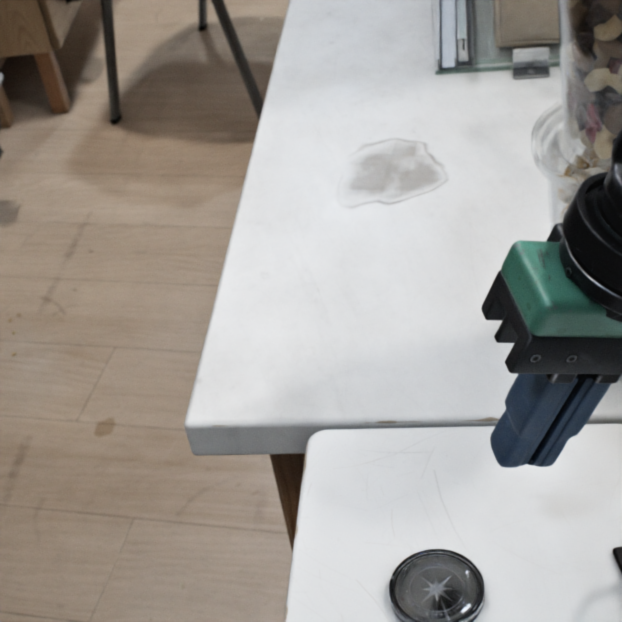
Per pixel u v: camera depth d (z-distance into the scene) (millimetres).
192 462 1736
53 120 2680
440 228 752
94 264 2188
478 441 596
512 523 551
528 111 856
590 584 517
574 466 574
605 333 372
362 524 562
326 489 583
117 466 1749
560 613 507
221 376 663
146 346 1971
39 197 2411
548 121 841
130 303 2075
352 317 690
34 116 2709
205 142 2506
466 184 789
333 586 535
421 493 573
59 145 2580
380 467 590
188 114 2618
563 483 566
